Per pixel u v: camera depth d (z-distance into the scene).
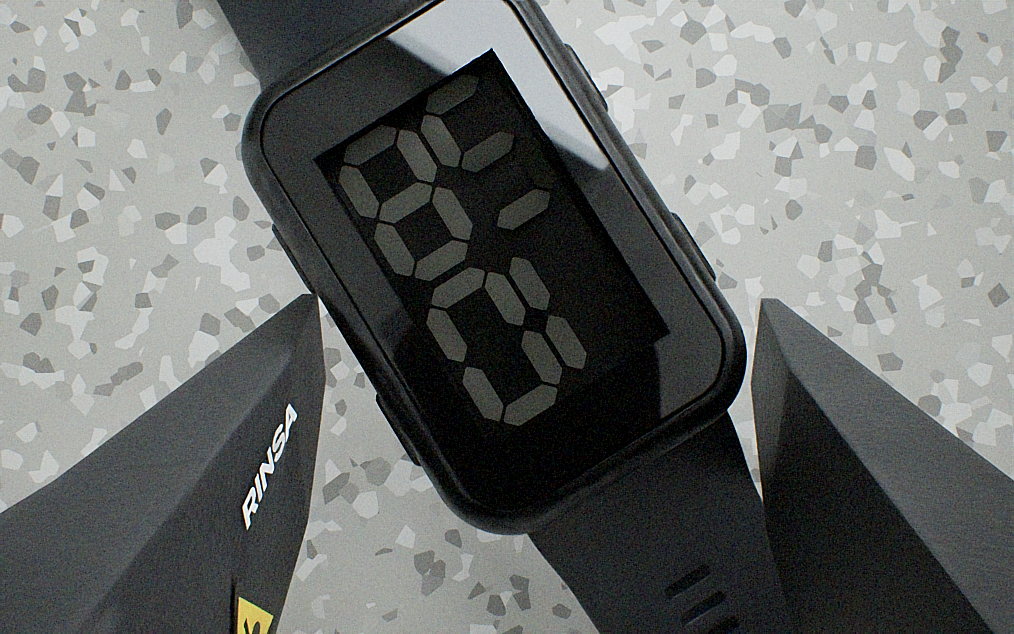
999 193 0.154
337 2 0.134
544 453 0.111
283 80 0.114
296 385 0.115
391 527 0.153
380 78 0.114
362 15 0.128
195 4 0.159
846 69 0.156
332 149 0.114
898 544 0.089
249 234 0.156
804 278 0.154
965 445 0.097
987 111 0.155
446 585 0.152
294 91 0.114
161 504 0.090
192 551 0.094
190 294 0.156
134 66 0.158
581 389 0.111
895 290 0.153
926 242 0.154
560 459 0.111
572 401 0.111
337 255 0.113
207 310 0.156
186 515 0.092
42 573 0.082
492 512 0.110
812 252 0.154
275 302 0.156
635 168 0.113
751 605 0.133
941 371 0.152
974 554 0.084
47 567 0.083
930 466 0.094
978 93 0.155
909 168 0.155
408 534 0.153
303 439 0.118
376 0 0.130
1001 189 0.154
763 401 0.122
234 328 0.155
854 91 0.155
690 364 0.111
